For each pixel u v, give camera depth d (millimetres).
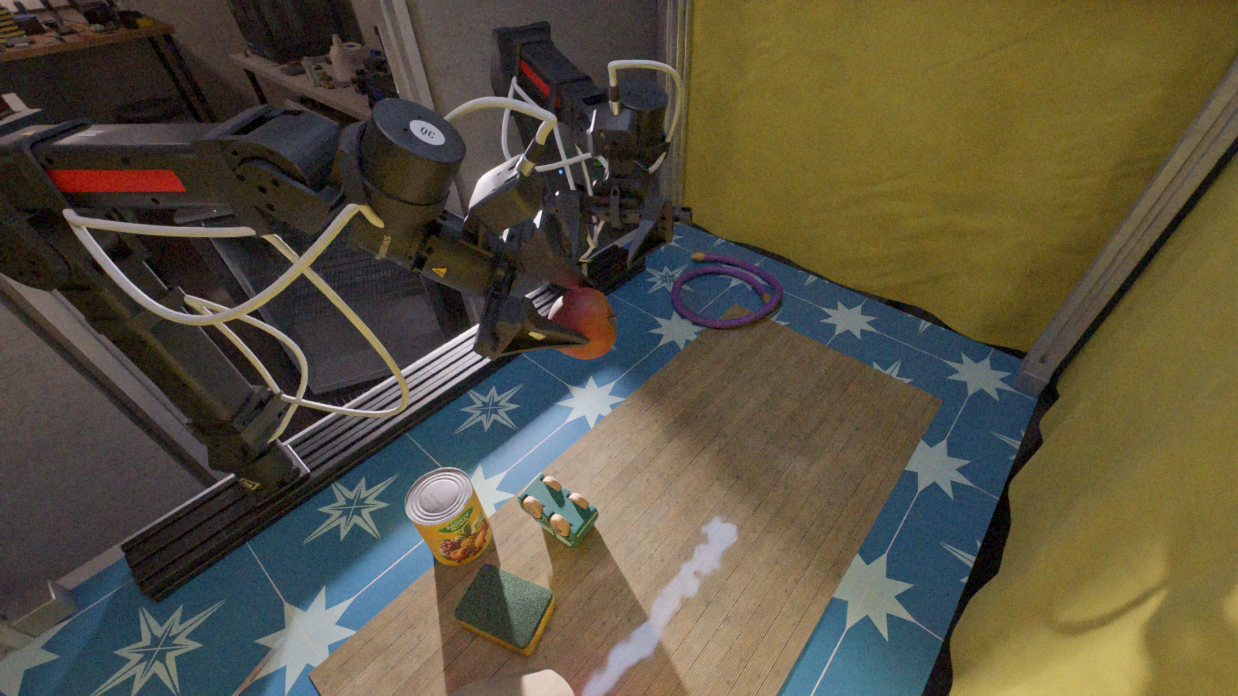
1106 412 535
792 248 1098
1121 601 327
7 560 1016
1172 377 445
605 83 1656
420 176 344
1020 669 407
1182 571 288
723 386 847
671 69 525
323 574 629
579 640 571
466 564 635
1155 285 663
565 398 833
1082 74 663
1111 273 712
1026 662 404
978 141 777
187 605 604
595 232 867
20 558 1031
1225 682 212
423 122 354
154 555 623
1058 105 695
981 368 871
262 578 626
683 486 712
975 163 797
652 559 637
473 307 1697
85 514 1084
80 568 640
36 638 579
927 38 740
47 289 427
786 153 987
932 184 845
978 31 701
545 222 466
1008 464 732
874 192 906
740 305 1003
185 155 350
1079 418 582
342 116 2670
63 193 379
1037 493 623
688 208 579
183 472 1198
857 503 689
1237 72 540
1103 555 367
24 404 933
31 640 575
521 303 400
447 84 1266
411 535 665
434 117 366
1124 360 534
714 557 638
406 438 778
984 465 731
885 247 953
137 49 3468
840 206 967
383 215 360
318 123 374
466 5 1216
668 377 863
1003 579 517
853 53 819
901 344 916
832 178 950
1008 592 477
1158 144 647
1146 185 678
